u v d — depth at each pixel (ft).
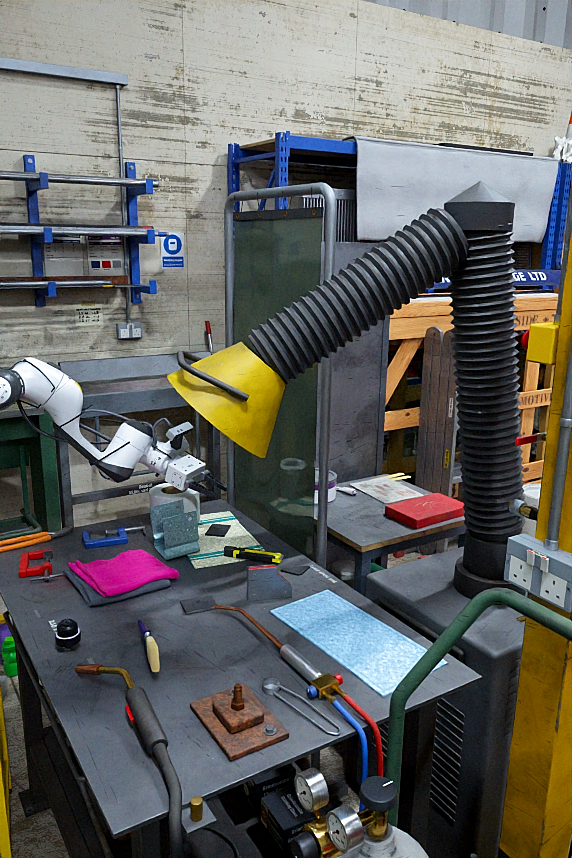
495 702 5.366
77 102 12.351
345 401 8.441
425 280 5.226
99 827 5.943
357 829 2.992
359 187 13.214
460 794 5.761
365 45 15.081
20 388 5.881
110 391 12.822
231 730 4.091
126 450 6.436
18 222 12.313
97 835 5.894
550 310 14.047
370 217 13.506
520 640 5.439
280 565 6.349
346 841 2.992
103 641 5.108
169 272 13.975
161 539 6.662
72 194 12.674
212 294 14.574
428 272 5.189
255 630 5.281
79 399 6.220
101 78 12.311
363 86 15.289
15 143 11.989
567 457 3.974
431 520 7.293
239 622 5.389
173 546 6.411
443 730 5.839
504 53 17.136
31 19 11.684
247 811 6.205
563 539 4.126
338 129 15.213
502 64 17.184
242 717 4.142
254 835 5.956
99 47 12.330
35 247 12.421
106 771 3.859
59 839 6.848
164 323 14.170
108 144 12.789
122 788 3.741
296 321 5.136
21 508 13.515
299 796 3.303
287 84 14.348
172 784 3.680
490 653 5.278
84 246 12.997
